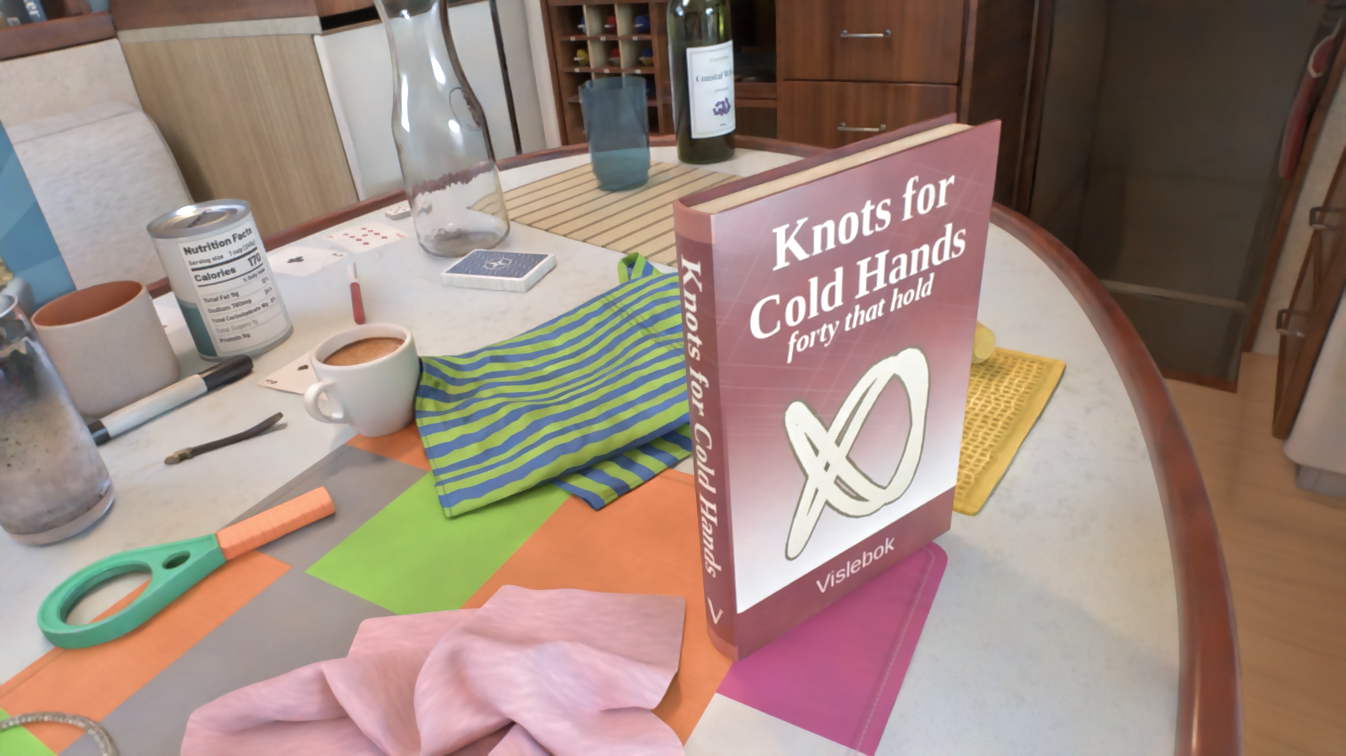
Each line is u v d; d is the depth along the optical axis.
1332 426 1.301
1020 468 0.443
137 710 0.359
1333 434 1.305
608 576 0.401
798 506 0.329
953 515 0.417
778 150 1.012
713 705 0.332
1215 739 0.283
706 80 0.950
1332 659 1.114
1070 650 0.339
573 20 2.329
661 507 0.443
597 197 0.933
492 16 1.194
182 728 0.349
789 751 0.311
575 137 2.407
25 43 1.164
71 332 0.555
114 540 0.471
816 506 0.335
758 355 0.281
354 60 1.019
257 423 0.571
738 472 0.300
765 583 0.337
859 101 1.865
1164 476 0.412
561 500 0.457
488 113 1.215
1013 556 0.388
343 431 0.549
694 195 0.264
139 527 0.480
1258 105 2.583
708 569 0.335
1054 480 0.432
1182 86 2.684
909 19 1.719
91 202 1.149
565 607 0.382
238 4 1.039
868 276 0.296
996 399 0.497
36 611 0.424
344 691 0.323
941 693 0.328
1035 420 0.477
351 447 0.528
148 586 0.414
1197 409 1.646
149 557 0.436
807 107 1.944
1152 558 0.377
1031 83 2.119
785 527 0.329
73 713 0.361
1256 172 2.672
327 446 0.535
